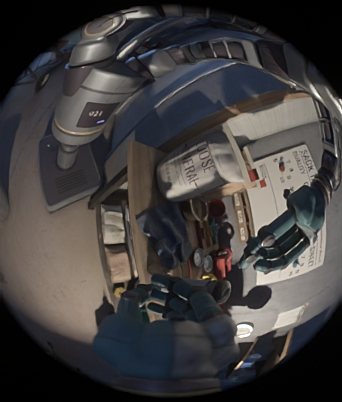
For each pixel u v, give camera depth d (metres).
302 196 0.163
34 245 0.585
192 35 0.603
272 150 0.641
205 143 0.418
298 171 0.504
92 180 0.951
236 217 0.751
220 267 0.703
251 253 0.234
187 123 0.612
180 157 0.479
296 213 0.174
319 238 0.347
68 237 0.899
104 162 1.360
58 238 0.817
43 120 0.707
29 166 0.637
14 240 0.374
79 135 0.434
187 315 0.151
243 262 0.252
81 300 0.743
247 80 0.361
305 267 0.384
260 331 0.418
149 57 0.253
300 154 0.478
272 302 0.490
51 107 0.759
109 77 0.225
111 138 1.485
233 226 0.817
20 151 0.494
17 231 0.441
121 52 0.194
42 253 0.634
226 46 0.093
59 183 0.726
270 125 0.547
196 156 0.436
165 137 0.712
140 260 0.433
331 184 0.104
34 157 0.686
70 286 0.732
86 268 0.934
